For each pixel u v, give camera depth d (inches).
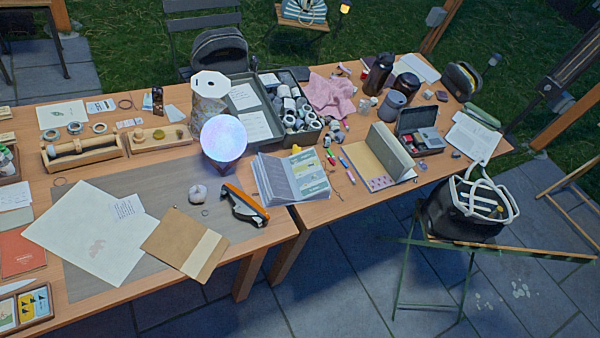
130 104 50.92
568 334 78.84
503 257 87.80
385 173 54.42
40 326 32.30
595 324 82.27
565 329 79.44
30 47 92.59
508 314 78.24
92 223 39.12
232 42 69.07
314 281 72.18
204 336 61.20
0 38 85.87
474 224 61.37
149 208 41.89
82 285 35.15
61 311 33.40
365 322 69.47
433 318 73.41
